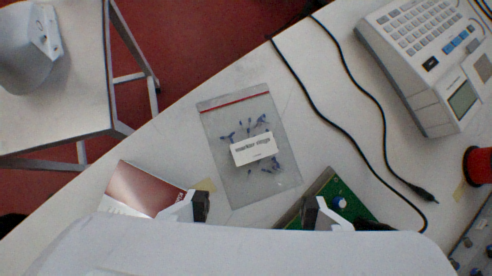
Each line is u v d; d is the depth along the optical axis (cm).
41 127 41.0
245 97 28.3
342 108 29.8
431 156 30.5
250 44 128.0
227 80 28.6
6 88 38.9
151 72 97.6
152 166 26.2
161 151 26.5
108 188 22.4
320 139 28.8
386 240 10.8
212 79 28.5
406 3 29.5
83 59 44.0
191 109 27.6
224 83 28.5
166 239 10.9
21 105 41.1
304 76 29.9
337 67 30.7
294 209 26.3
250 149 26.2
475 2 38.0
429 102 26.4
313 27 31.2
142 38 121.9
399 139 30.2
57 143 42.8
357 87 30.6
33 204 102.5
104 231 11.1
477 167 28.7
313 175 28.0
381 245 10.5
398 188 29.1
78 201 24.6
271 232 11.7
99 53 44.5
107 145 111.6
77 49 44.1
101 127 42.5
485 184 31.2
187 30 125.3
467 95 24.9
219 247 10.6
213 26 127.3
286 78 29.5
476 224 28.1
